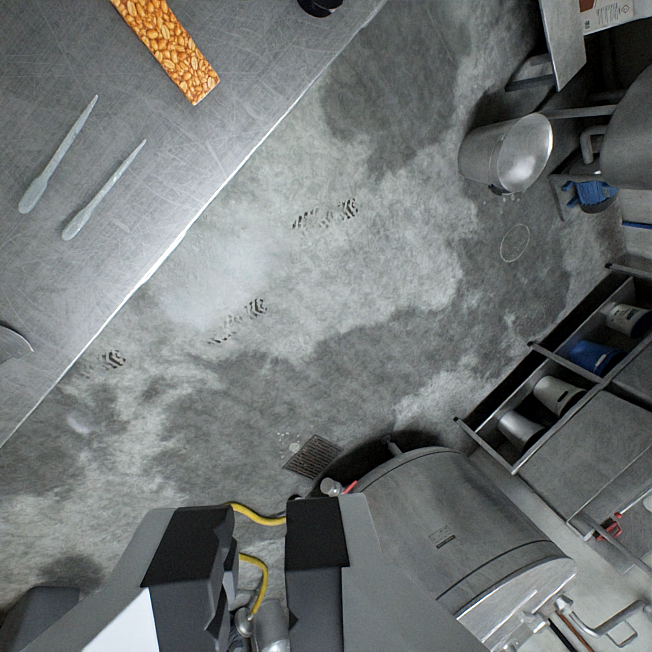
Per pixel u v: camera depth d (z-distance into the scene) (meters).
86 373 1.386
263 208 1.368
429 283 1.888
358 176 1.460
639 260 2.468
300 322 1.677
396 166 1.506
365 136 1.395
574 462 1.990
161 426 1.634
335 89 1.274
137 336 1.400
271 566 2.534
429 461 2.001
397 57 1.308
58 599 1.783
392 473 1.955
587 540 2.224
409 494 1.833
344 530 0.055
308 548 0.052
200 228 1.311
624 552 1.995
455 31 1.349
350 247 1.599
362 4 0.431
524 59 1.515
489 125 1.491
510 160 1.600
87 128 0.383
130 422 1.561
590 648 1.991
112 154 0.401
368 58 1.271
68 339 0.472
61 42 0.348
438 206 1.685
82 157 0.392
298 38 0.421
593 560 2.176
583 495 1.886
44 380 0.484
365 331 1.863
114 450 1.593
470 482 1.909
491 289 2.107
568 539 2.292
